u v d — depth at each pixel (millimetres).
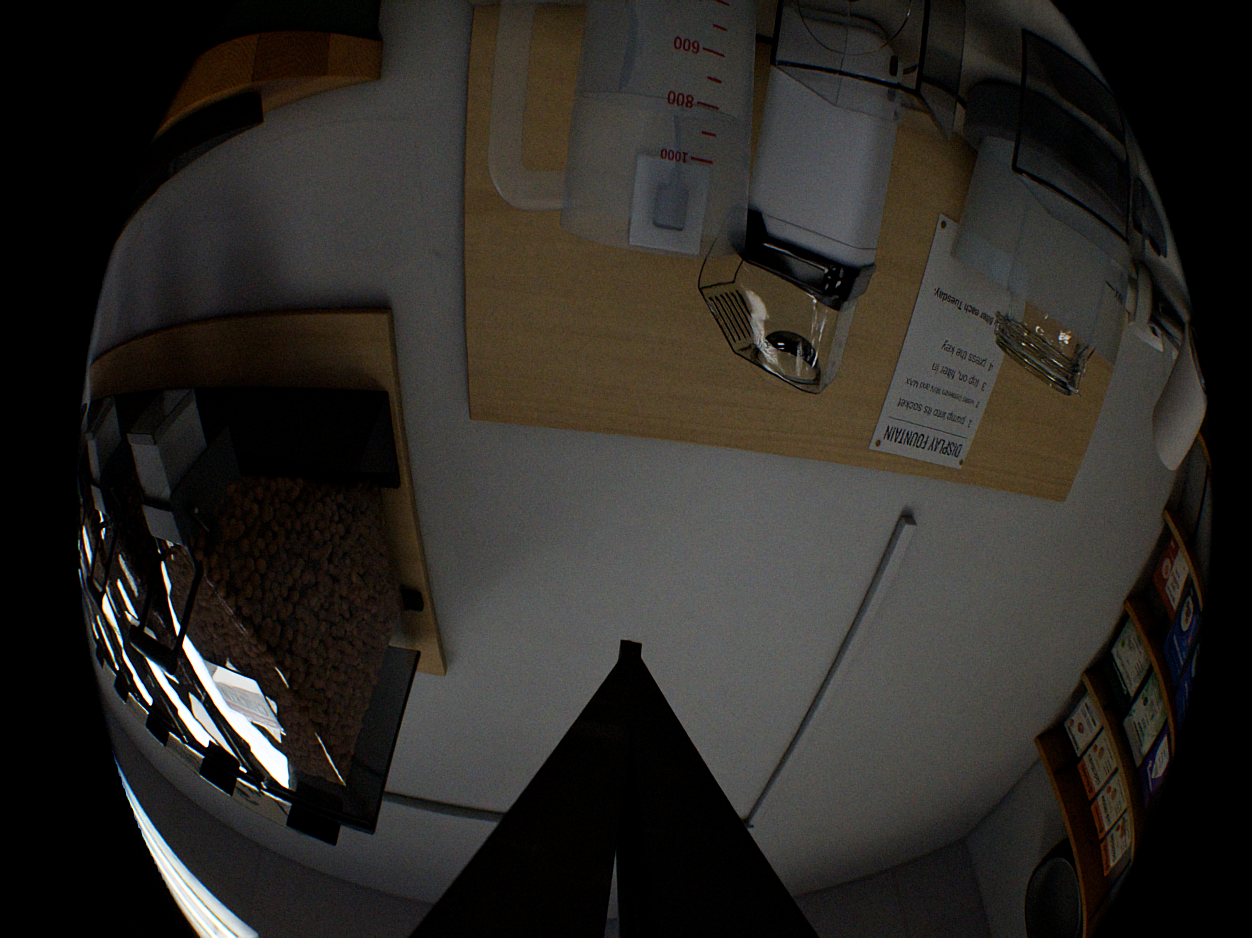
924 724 1130
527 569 748
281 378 528
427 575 737
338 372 536
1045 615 954
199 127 156
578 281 510
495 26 363
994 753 1372
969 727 1198
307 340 509
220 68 131
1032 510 758
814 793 1262
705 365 569
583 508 694
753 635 859
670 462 663
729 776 1144
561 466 656
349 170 433
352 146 419
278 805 1336
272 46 187
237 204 413
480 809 1205
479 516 691
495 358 548
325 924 1604
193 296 456
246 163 389
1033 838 1448
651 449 651
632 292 520
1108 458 706
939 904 1736
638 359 561
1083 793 1150
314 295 501
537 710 946
